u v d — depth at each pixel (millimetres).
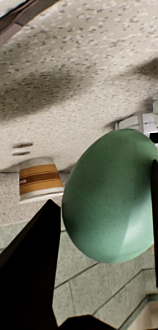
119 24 163
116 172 165
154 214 128
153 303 1119
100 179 166
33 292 167
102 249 173
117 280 936
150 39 186
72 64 200
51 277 180
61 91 243
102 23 159
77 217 173
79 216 172
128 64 217
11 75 198
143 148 169
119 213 164
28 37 158
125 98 292
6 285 154
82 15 148
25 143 385
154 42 191
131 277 1034
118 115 348
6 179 588
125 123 359
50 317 171
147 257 1132
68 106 283
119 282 945
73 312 696
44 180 498
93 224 168
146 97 301
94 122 358
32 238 176
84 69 211
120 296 927
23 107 261
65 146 463
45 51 176
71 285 717
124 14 154
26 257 169
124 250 173
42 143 412
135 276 1067
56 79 219
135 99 301
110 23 160
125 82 251
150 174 158
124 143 169
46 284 175
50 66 197
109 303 857
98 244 172
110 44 183
